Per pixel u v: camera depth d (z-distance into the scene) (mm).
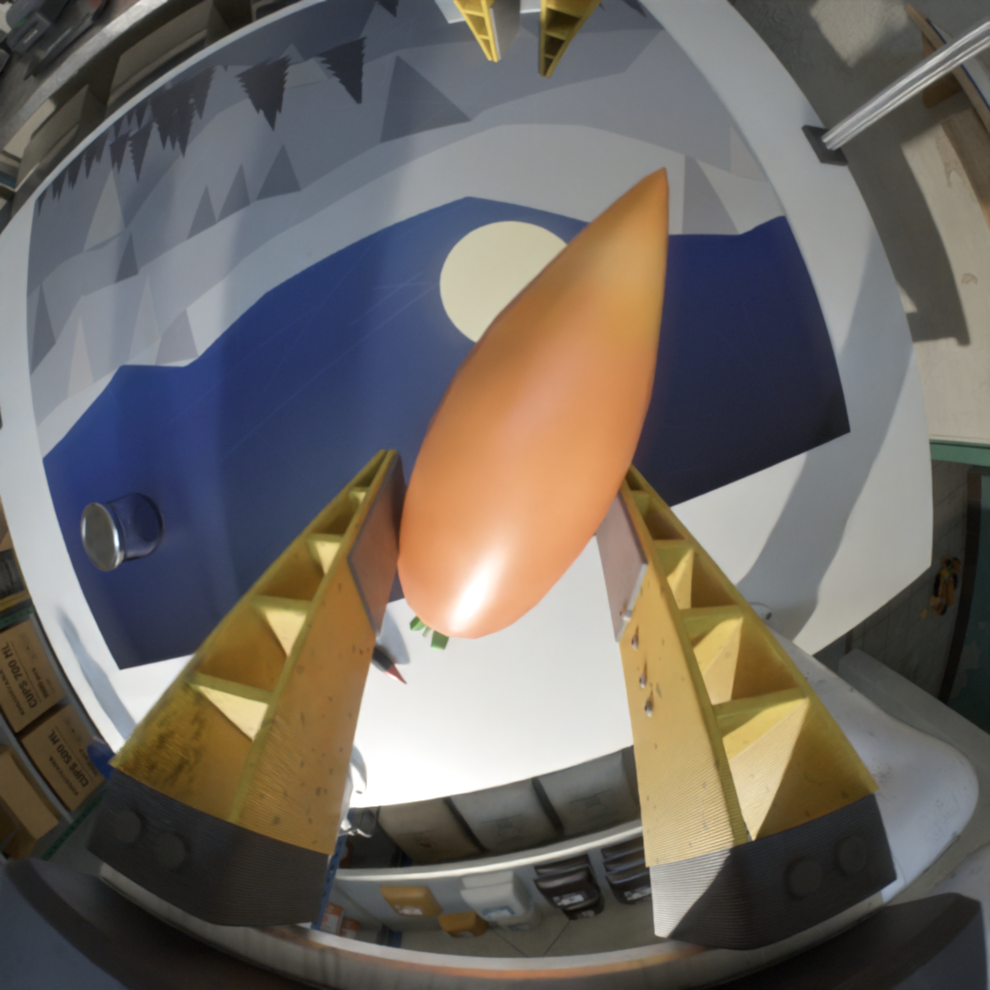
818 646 393
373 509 76
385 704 381
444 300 322
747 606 52
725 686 56
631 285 50
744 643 51
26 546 341
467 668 376
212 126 271
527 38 269
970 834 326
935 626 1305
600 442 60
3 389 302
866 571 381
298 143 286
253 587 56
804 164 299
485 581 75
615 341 53
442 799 1094
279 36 247
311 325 320
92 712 386
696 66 276
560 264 54
